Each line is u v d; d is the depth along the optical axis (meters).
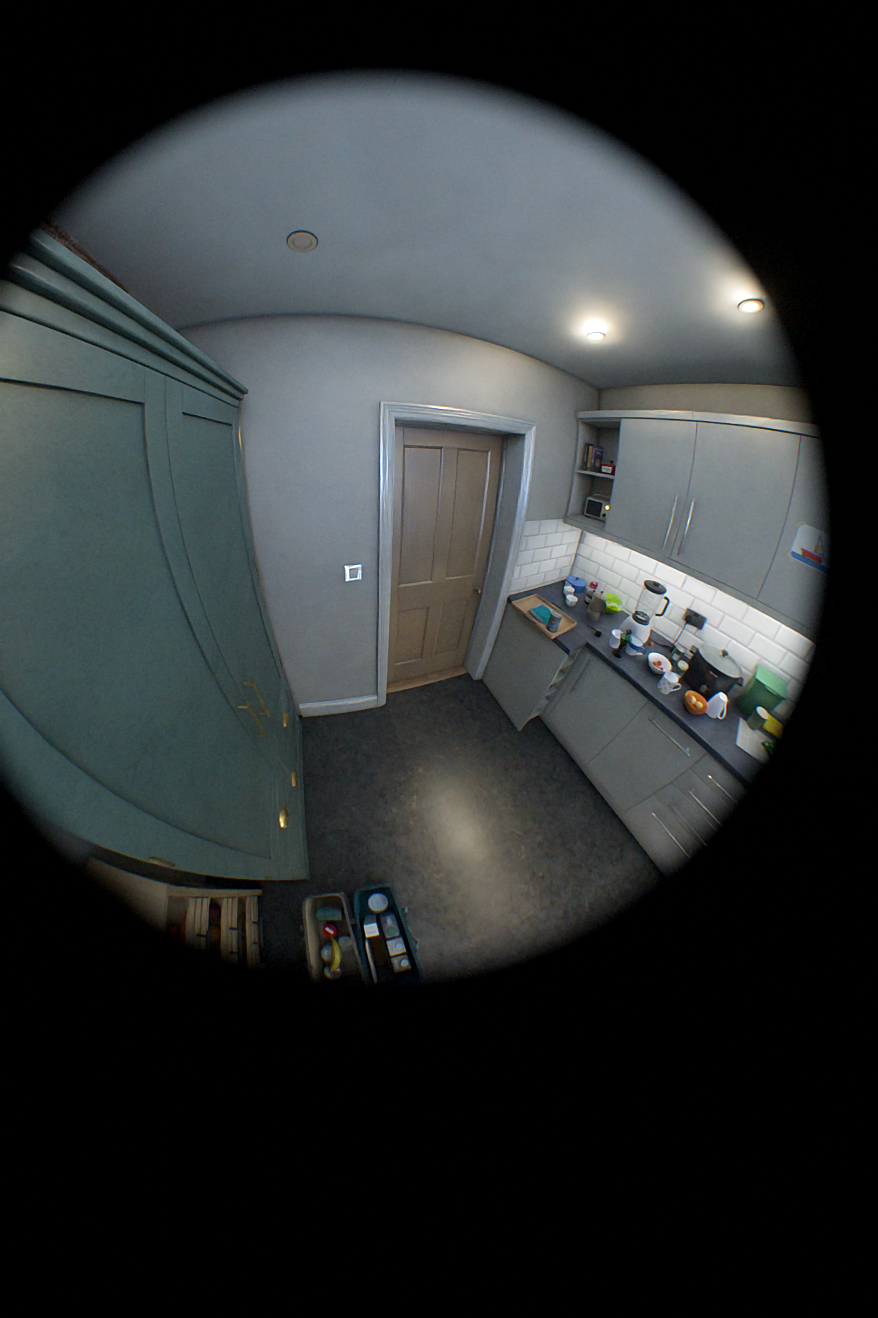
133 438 0.287
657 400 0.857
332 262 0.505
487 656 1.744
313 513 1.103
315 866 0.571
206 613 0.521
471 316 0.795
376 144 0.140
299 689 1.433
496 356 1.048
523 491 1.328
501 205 0.247
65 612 0.148
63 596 0.149
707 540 0.558
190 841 0.168
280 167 0.169
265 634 1.054
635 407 1.021
